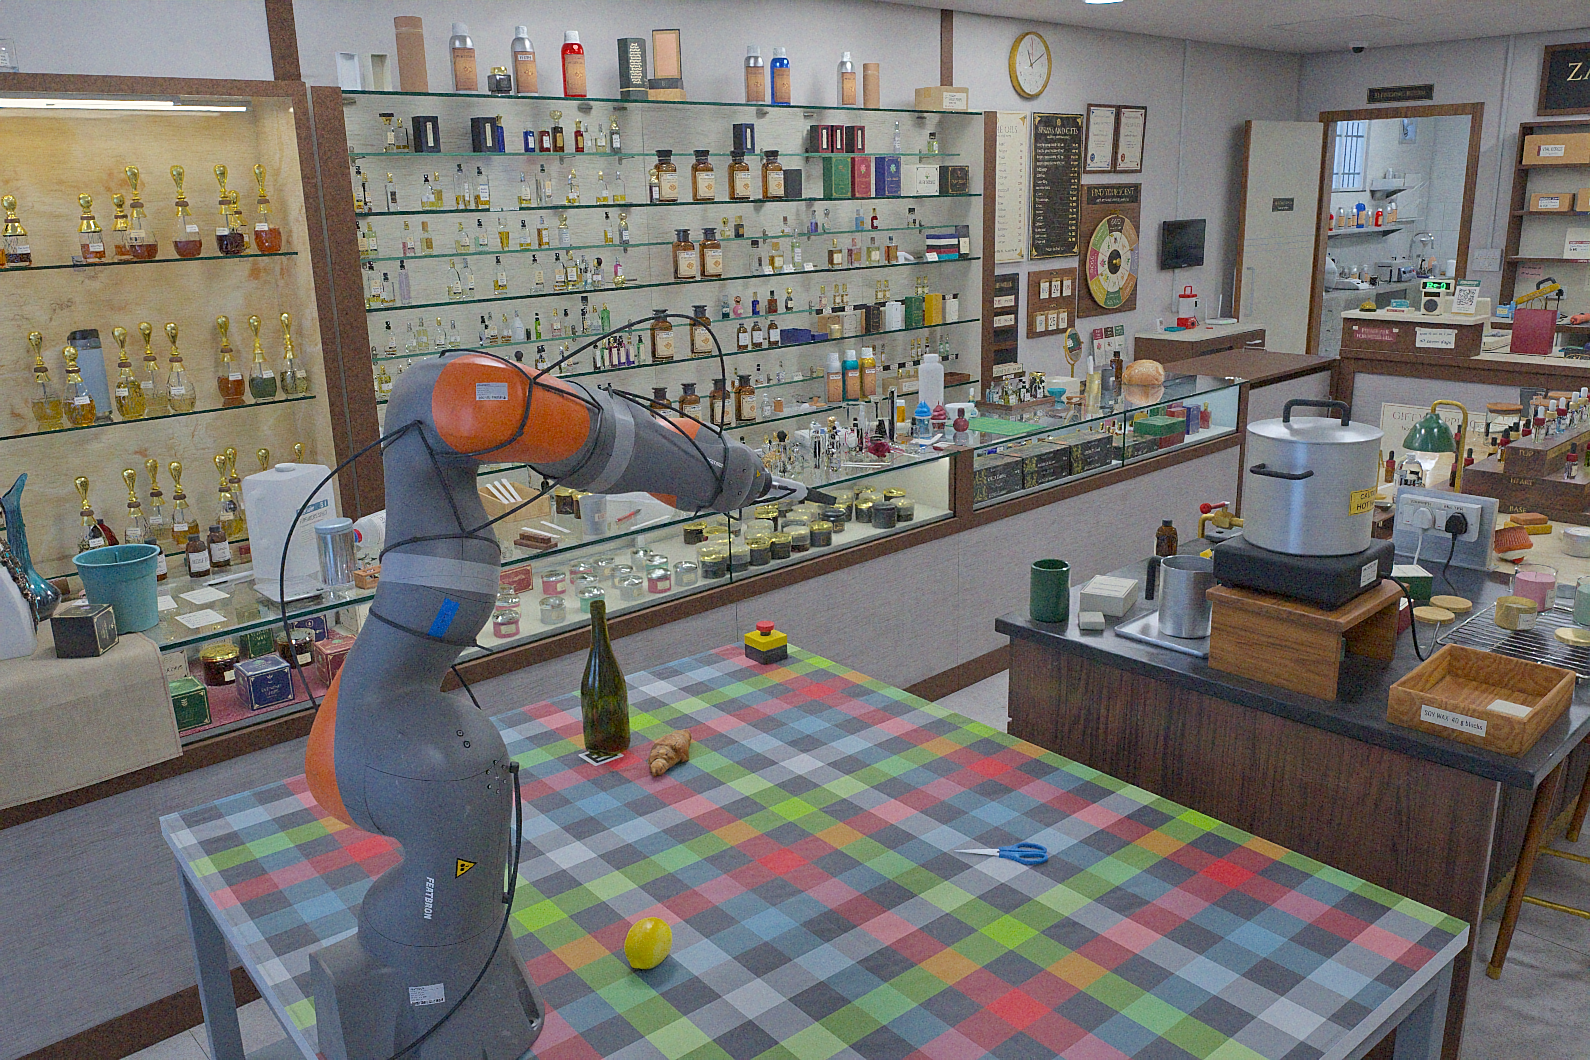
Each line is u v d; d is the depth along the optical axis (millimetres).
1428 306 5690
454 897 1378
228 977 2120
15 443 3496
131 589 2518
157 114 3596
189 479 3841
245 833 1992
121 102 3297
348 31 3942
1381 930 1655
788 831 1959
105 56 3488
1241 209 7750
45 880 2399
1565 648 2132
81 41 3441
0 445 3471
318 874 1865
